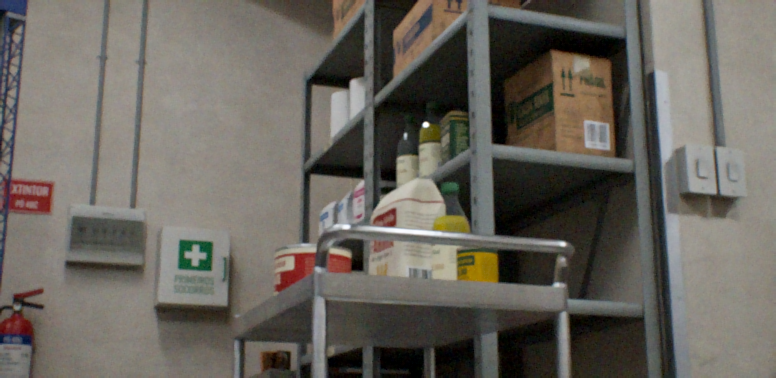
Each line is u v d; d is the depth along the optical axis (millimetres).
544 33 2590
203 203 4406
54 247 4155
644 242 2411
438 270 1960
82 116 4320
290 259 2049
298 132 4632
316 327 1586
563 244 1694
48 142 4246
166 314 4241
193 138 4460
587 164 2414
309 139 3769
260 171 4527
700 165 2417
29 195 4167
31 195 4170
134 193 4293
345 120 3600
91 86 4363
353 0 3476
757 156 2547
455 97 3041
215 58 4582
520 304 1706
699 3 2602
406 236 1603
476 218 2290
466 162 2377
